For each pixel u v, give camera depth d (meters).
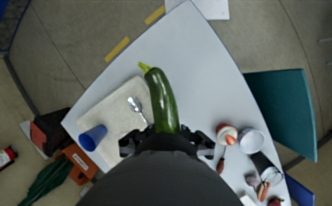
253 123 0.401
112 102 0.434
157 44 0.359
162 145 0.110
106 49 1.088
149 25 0.986
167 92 0.246
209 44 0.342
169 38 0.350
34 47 1.148
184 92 0.396
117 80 0.408
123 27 1.010
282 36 0.862
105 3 0.945
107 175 0.058
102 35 1.048
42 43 1.123
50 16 1.011
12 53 1.208
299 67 0.918
